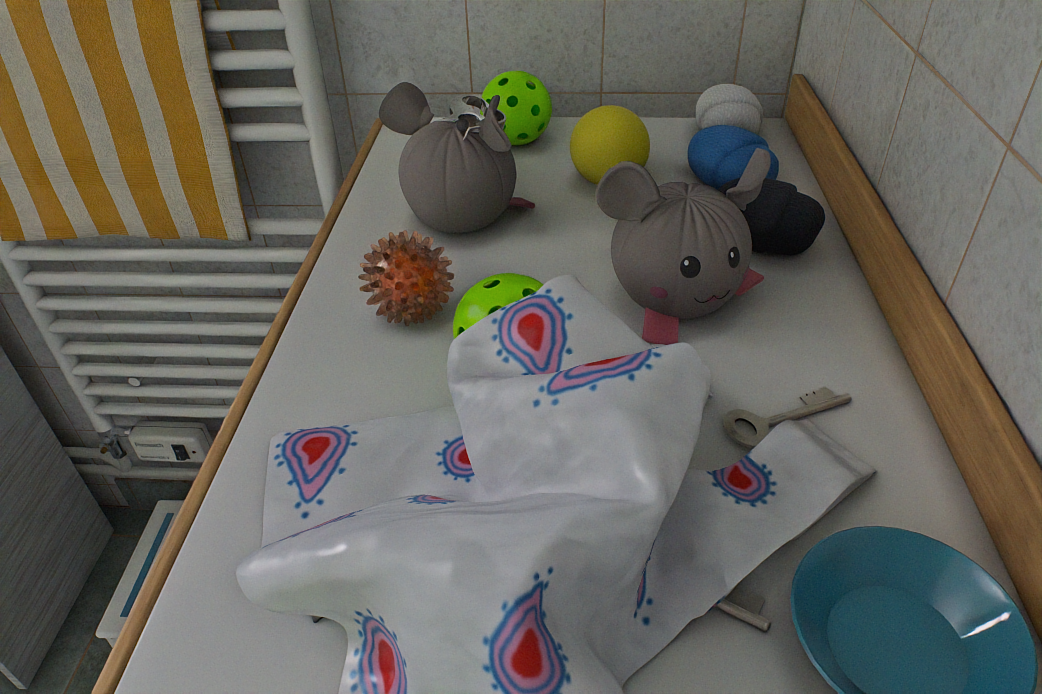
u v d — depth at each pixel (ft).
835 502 1.387
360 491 1.420
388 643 1.111
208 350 3.538
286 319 1.869
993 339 1.404
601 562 1.039
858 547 1.244
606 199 1.662
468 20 2.723
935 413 1.533
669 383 1.233
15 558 3.798
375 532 1.076
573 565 1.016
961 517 1.357
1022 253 1.314
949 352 1.481
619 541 1.039
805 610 1.164
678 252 1.638
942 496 1.395
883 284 1.807
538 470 1.252
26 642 3.877
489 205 2.025
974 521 1.349
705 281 1.653
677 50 2.746
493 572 0.975
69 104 2.711
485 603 0.959
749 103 2.436
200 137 2.788
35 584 3.947
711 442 1.516
